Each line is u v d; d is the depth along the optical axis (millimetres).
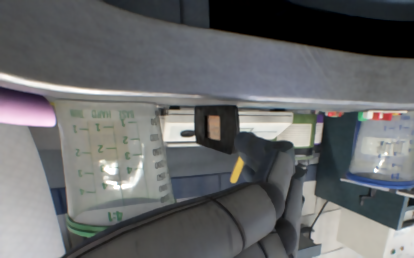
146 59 115
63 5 101
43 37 101
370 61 177
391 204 726
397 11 200
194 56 124
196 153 753
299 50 149
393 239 793
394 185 322
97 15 105
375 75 183
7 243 259
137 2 136
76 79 107
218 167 798
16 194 258
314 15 669
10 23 99
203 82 130
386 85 191
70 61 105
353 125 811
